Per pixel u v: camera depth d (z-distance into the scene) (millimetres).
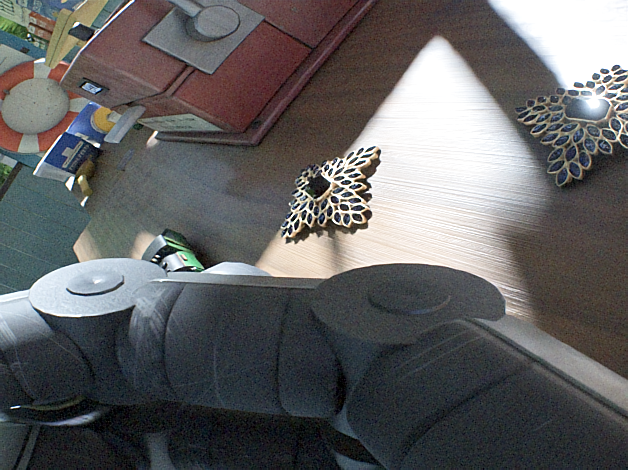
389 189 226
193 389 60
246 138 358
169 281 68
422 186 212
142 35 304
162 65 318
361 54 328
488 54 228
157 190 466
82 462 59
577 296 135
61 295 65
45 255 2436
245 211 312
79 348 62
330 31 372
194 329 60
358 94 297
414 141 233
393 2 348
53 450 59
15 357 56
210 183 379
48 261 2451
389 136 249
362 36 346
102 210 590
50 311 60
